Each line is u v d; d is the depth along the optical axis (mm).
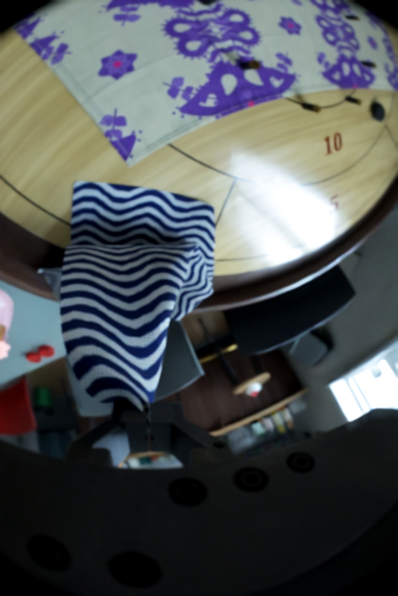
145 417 71
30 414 512
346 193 237
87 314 96
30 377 1589
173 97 104
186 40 64
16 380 1538
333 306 527
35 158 97
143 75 83
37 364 315
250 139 150
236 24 52
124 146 124
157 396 502
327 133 156
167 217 188
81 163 120
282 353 2040
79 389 512
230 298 325
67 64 51
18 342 254
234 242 245
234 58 83
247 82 104
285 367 1951
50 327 262
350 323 836
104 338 93
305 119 140
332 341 1054
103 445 52
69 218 149
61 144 101
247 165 171
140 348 106
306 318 533
